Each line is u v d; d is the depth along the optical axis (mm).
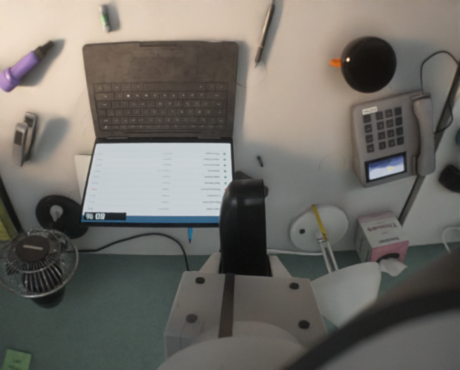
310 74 650
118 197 620
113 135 690
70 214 799
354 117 687
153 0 539
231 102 666
